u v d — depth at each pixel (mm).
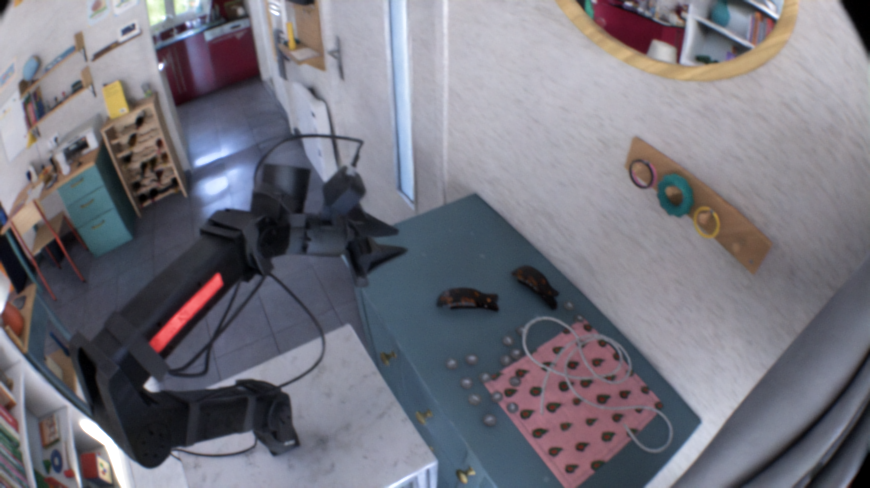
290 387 647
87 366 249
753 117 339
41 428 806
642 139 534
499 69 767
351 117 1859
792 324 356
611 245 687
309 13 1701
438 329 756
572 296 802
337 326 1857
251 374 662
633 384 644
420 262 880
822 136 238
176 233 2368
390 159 1610
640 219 601
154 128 2422
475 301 748
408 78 1184
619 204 633
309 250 498
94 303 1913
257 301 1963
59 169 1827
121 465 1167
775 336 391
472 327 757
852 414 113
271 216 423
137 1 1702
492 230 949
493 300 753
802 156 283
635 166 500
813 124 246
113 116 2011
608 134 594
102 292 1982
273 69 3370
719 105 383
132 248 2276
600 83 560
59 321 1142
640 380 648
